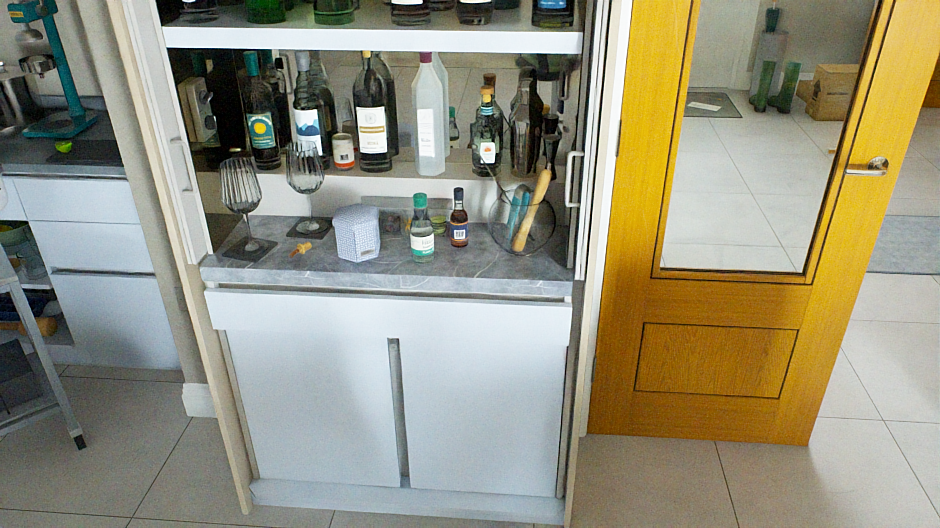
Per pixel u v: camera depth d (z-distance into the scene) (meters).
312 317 1.720
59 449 2.348
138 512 2.126
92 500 2.166
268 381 1.921
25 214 2.319
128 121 1.927
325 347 1.841
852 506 2.126
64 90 2.460
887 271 3.251
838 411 2.475
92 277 2.429
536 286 1.617
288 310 1.715
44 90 2.614
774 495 2.163
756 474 2.235
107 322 2.529
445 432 1.963
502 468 2.018
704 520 2.086
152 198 2.048
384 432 1.984
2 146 2.315
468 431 1.953
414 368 1.852
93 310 2.506
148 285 2.426
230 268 1.665
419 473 2.058
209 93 1.589
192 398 2.431
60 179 2.242
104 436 2.398
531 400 1.874
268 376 1.911
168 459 2.307
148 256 2.363
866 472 2.239
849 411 2.475
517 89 1.705
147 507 2.142
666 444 2.347
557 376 1.824
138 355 2.673
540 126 1.736
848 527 2.062
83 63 2.546
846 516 2.095
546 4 1.377
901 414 2.460
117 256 2.374
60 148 2.217
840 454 2.304
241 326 1.754
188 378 2.408
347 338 1.819
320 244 1.758
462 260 1.687
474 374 1.845
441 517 2.102
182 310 2.255
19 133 2.417
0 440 2.385
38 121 2.518
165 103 1.498
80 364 2.721
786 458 2.291
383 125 1.770
